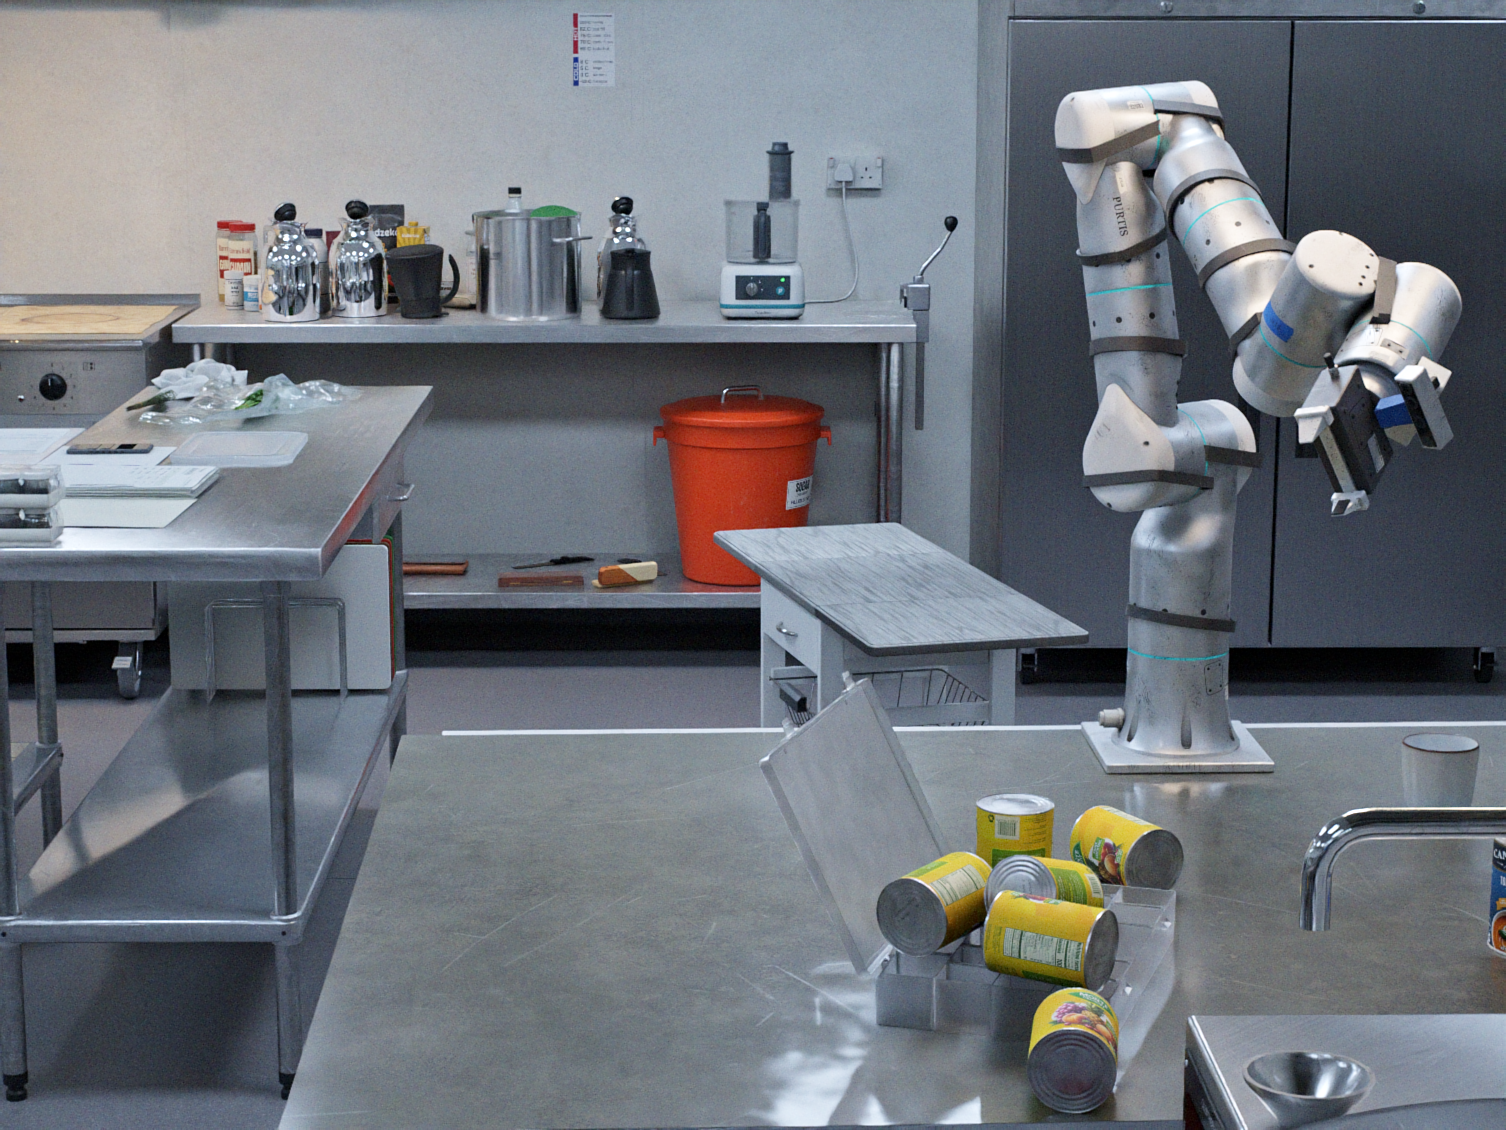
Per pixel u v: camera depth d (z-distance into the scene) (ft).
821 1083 8.166
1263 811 10.883
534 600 23.980
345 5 24.826
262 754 17.760
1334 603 23.089
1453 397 22.775
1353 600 23.087
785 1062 8.326
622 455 25.642
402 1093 8.087
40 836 19.427
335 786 17.048
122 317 23.900
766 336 23.478
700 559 24.286
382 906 9.740
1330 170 22.406
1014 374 22.680
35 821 19.778
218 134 25.025
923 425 25.634
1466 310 22.640
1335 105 22.307
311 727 18.413
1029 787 11.208
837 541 16.654
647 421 25.586
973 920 8.796
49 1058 15.386
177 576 14.032
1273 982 9.003
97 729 22.245
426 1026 8.611
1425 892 9.905
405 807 10.922
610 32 24.903
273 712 14.394
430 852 10.352
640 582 24.331
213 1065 15.290
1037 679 23.904
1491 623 23.144
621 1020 8.664
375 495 16.326
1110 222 11.150
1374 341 9.941
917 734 12.006
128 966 16.840
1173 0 22.161
